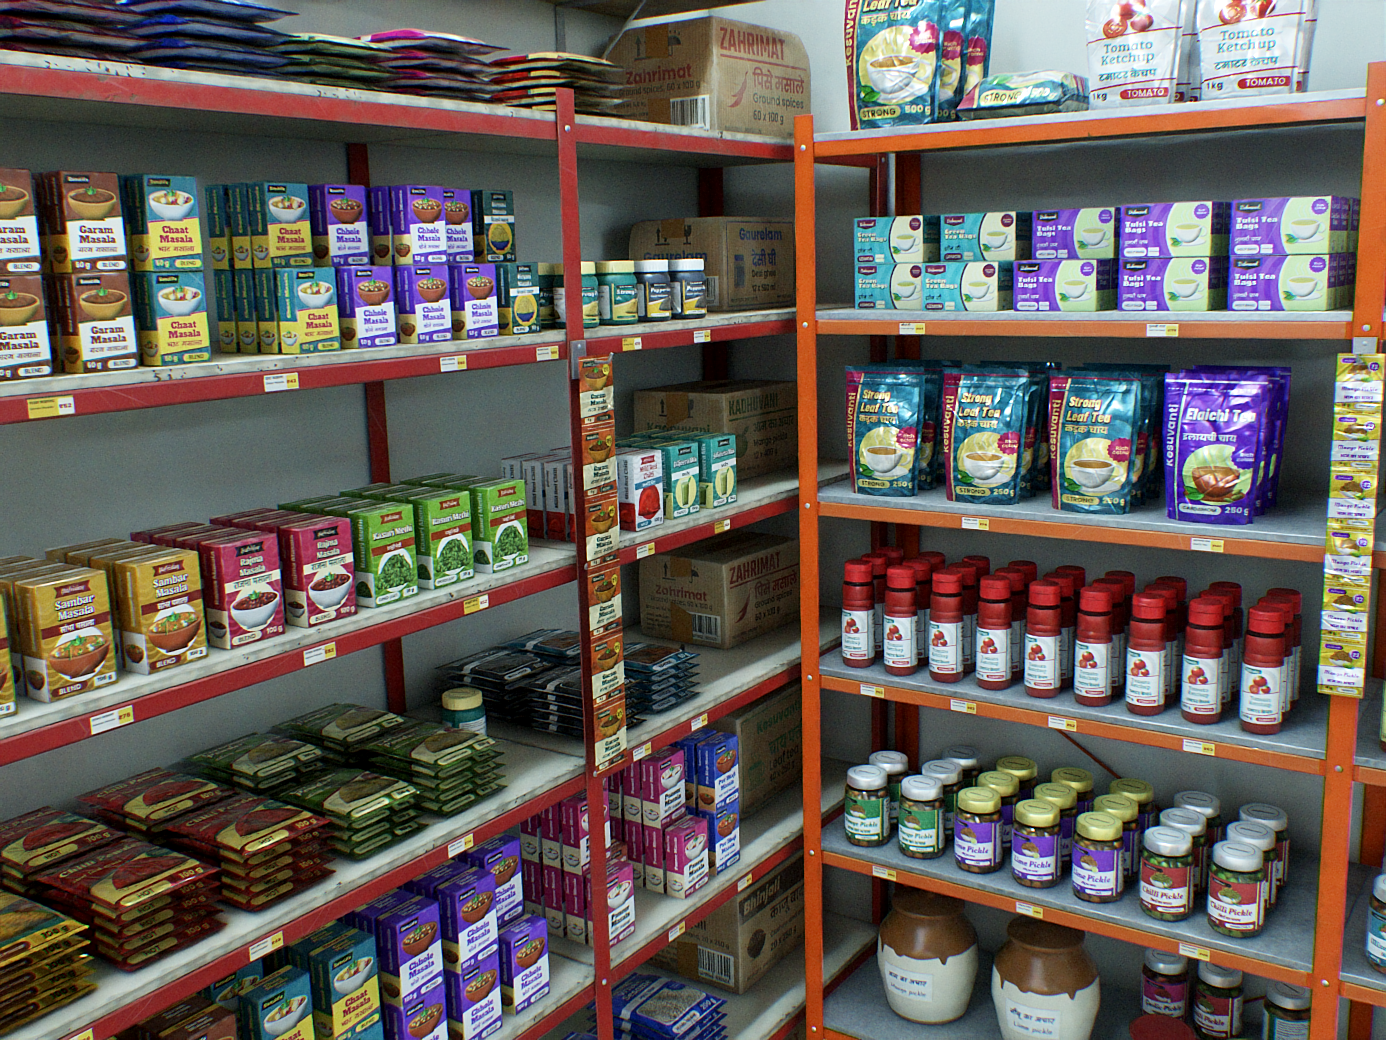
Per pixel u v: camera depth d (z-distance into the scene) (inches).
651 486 79.01
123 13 50.13
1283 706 77.85
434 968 67.31
